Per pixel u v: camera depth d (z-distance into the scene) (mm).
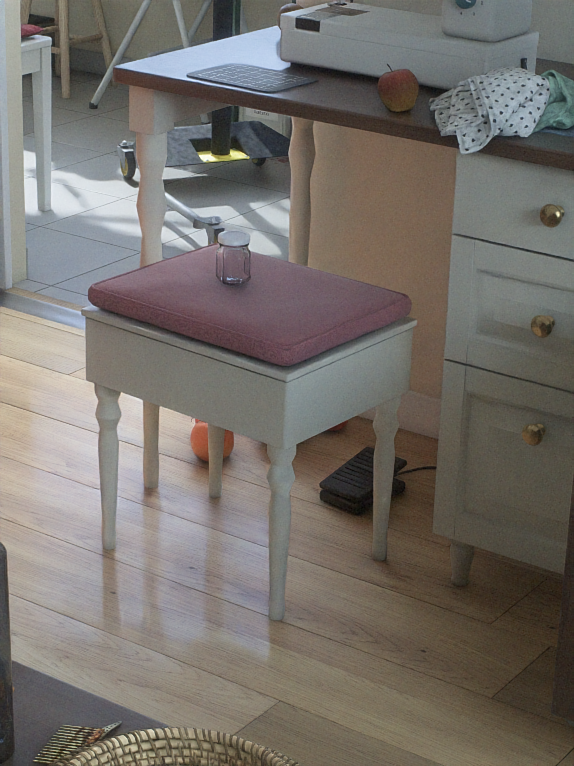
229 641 2804
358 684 2698
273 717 2609
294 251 3519
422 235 3437
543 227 2660
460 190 2722
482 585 2994
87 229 4726
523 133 2637
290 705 2640
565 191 2623
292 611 2896
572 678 2411
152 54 5770
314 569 3029
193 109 3138
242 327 2738
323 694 2670
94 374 2951
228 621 2861
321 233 3569
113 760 1605
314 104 2805
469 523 2890
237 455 3444
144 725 1743
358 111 2769
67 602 2902
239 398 2761
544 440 2767
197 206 4945
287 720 2603
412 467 3416
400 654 2782
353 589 2969
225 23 4914
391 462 2996
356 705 2645
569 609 2382
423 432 3553
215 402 2796
